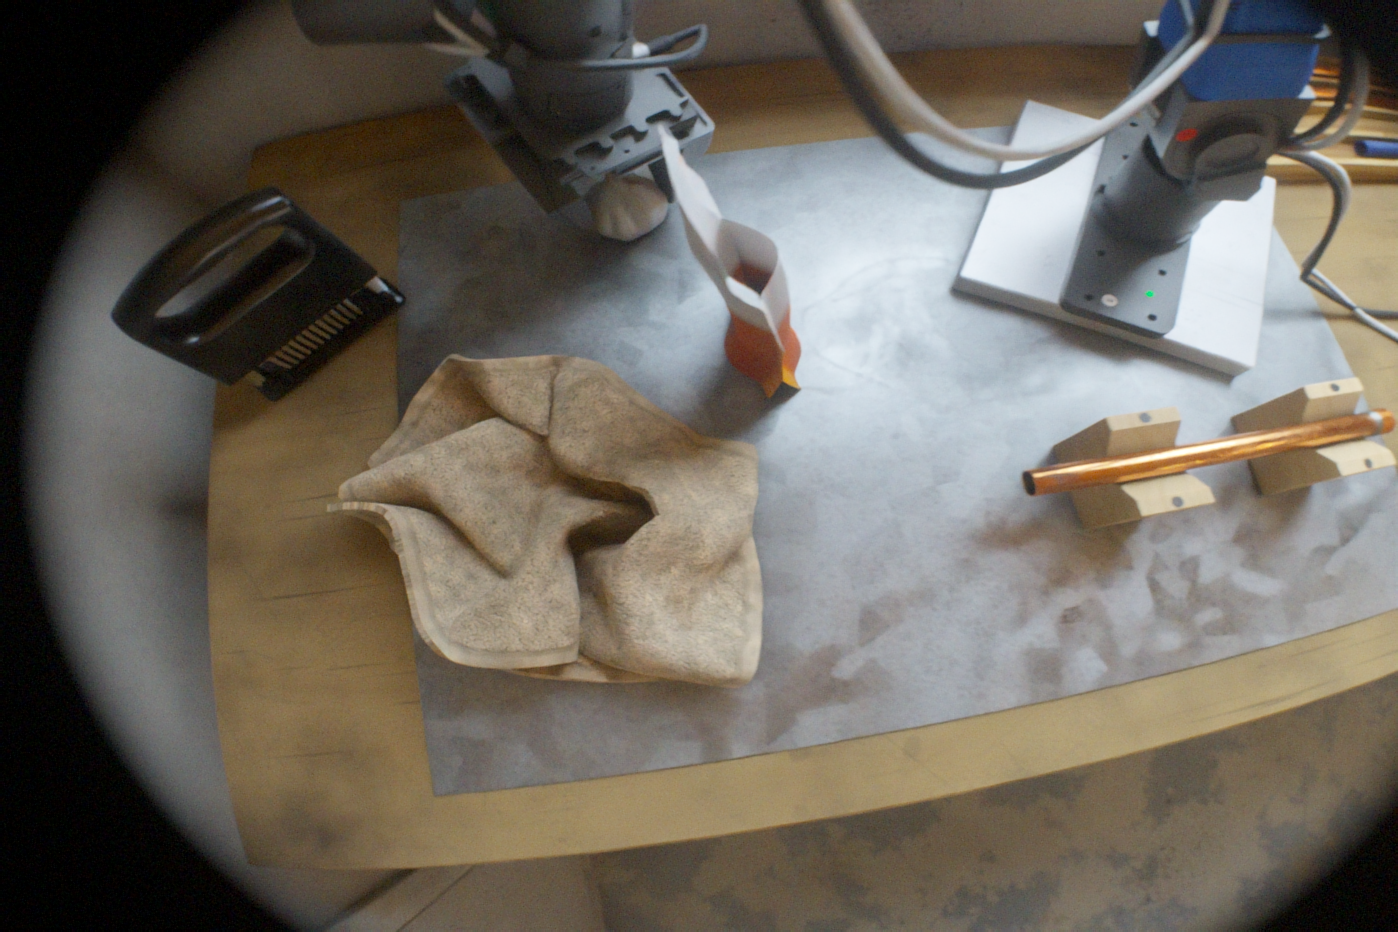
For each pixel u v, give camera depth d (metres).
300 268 0.314
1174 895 1.024
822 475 0.365
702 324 0.393
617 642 0.291
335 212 0.420
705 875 1.041
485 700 0.324
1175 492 0.301
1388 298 0.412
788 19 0.438
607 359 0.385
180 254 0.263
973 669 0.333
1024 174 0.186
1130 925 1.008
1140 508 0.298
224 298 0.304
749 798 0.313
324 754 0.314
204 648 0.418
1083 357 0.390
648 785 0.315
